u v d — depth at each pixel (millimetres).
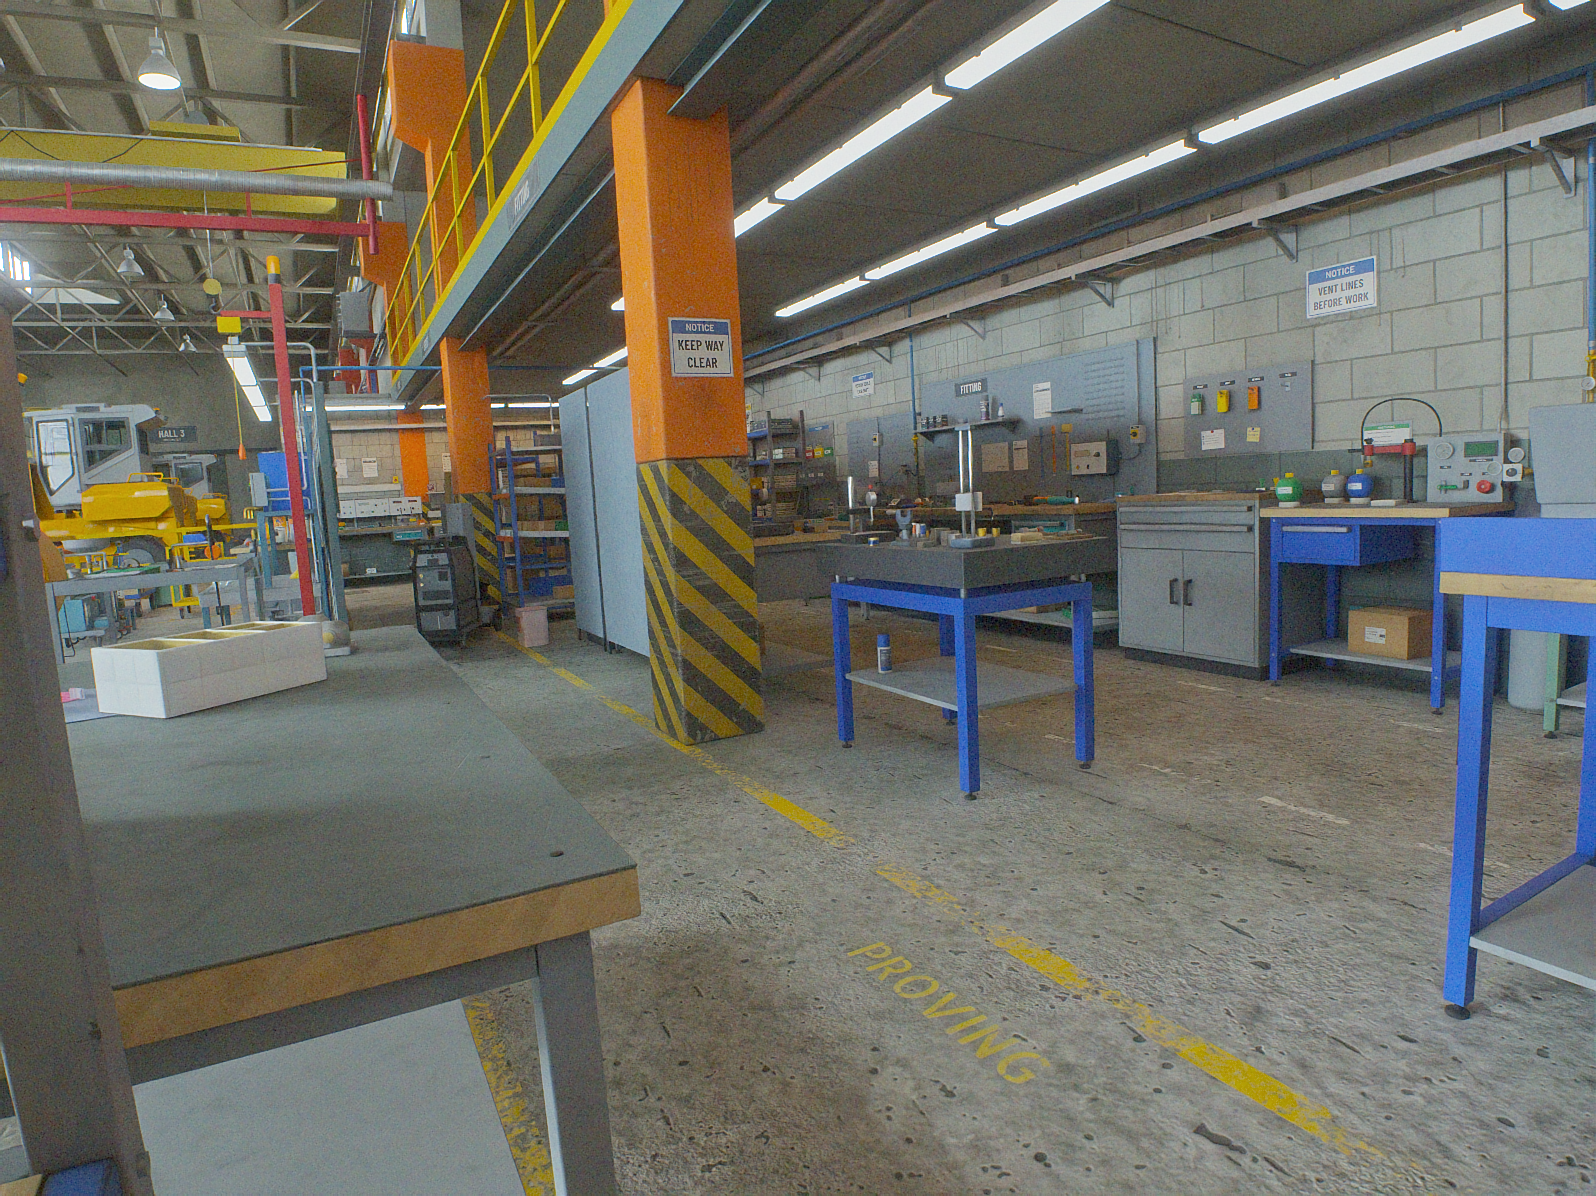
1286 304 4678
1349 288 4370
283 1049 1519
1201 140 4283
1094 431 5927
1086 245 5831
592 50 4022
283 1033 554
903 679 3581
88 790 859
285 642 1329
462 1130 1301
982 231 5759
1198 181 5050
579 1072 649
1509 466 3638
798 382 9379
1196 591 4742
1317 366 4569
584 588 6872
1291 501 4249
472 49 9750
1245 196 4739
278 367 5257
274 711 1184
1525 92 3555
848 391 8554
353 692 1285
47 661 399
